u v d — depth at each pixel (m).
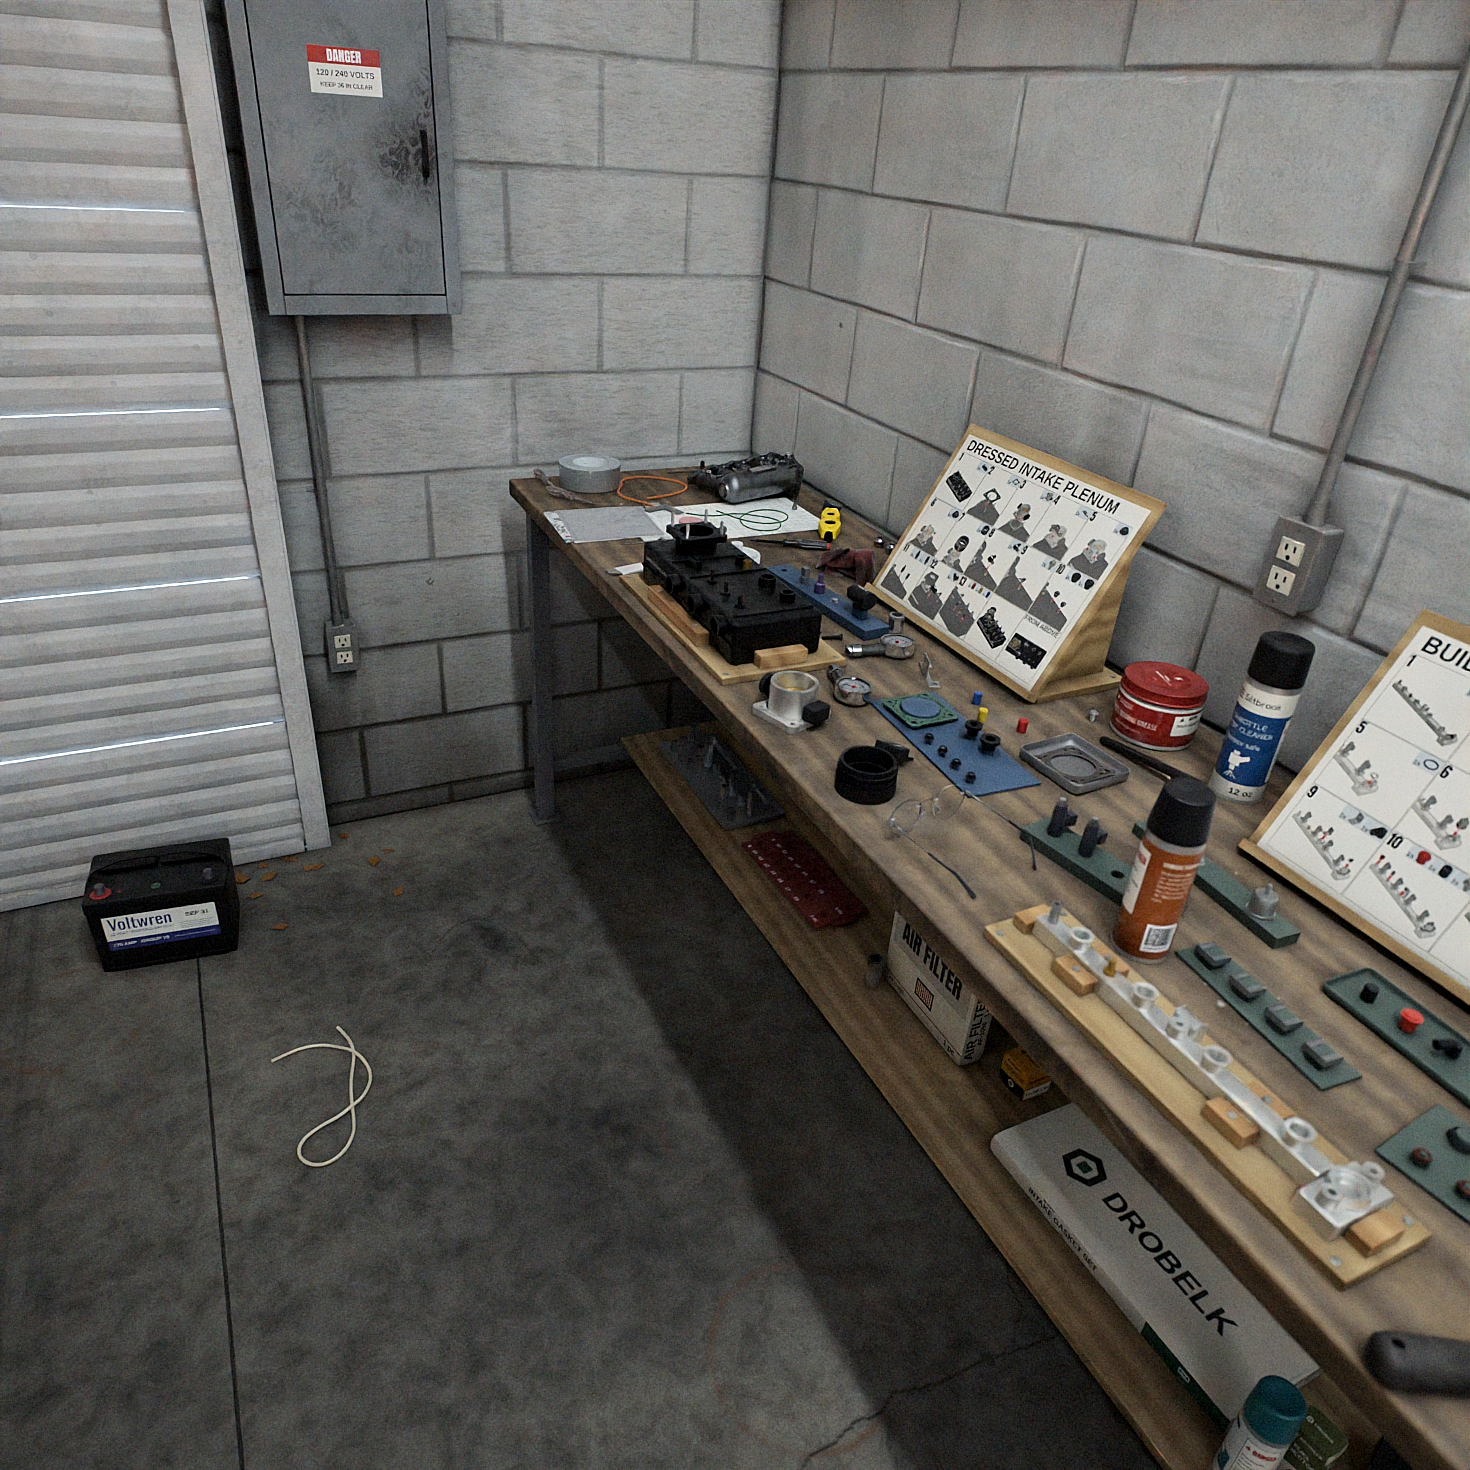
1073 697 1.595
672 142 2.257
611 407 2.474
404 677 2.568
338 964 2.252
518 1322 1.615
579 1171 1.852
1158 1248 1.548
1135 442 1.593
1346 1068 0.969
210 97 1.814
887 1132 1.968
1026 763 1.416
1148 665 1.507
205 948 2.239
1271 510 1.409
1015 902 1.155
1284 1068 0.969
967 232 1.843
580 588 2.662
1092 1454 1.506
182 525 2.142
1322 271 1.294
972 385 1.902
